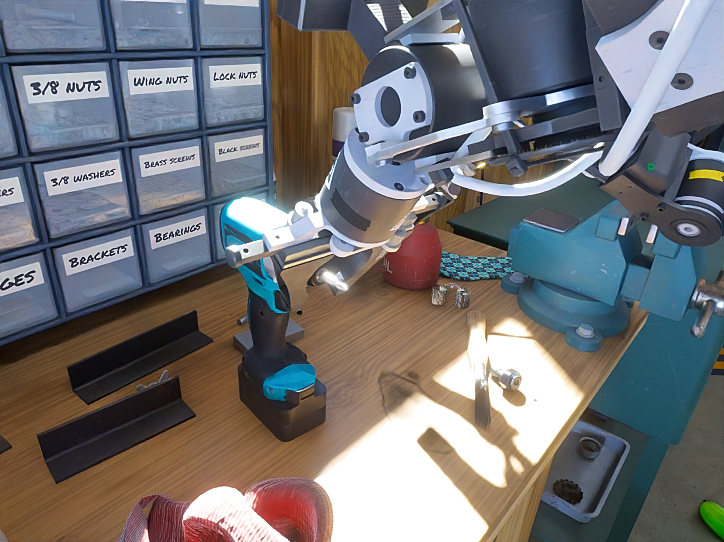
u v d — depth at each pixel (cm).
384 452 48.0
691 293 59.8
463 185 26.8
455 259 85.5
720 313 60.2
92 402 51.5
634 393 90.4
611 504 124.4
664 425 88.6
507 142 19.9
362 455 47.5
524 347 64.6
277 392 47.4
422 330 66.8
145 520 34.8
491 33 19.5
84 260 55.5
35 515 40.0
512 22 18.7
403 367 59.7
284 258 32.4
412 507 42.7
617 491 128.0
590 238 64.9
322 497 36.3
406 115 25.1
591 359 63.0
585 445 139.9
